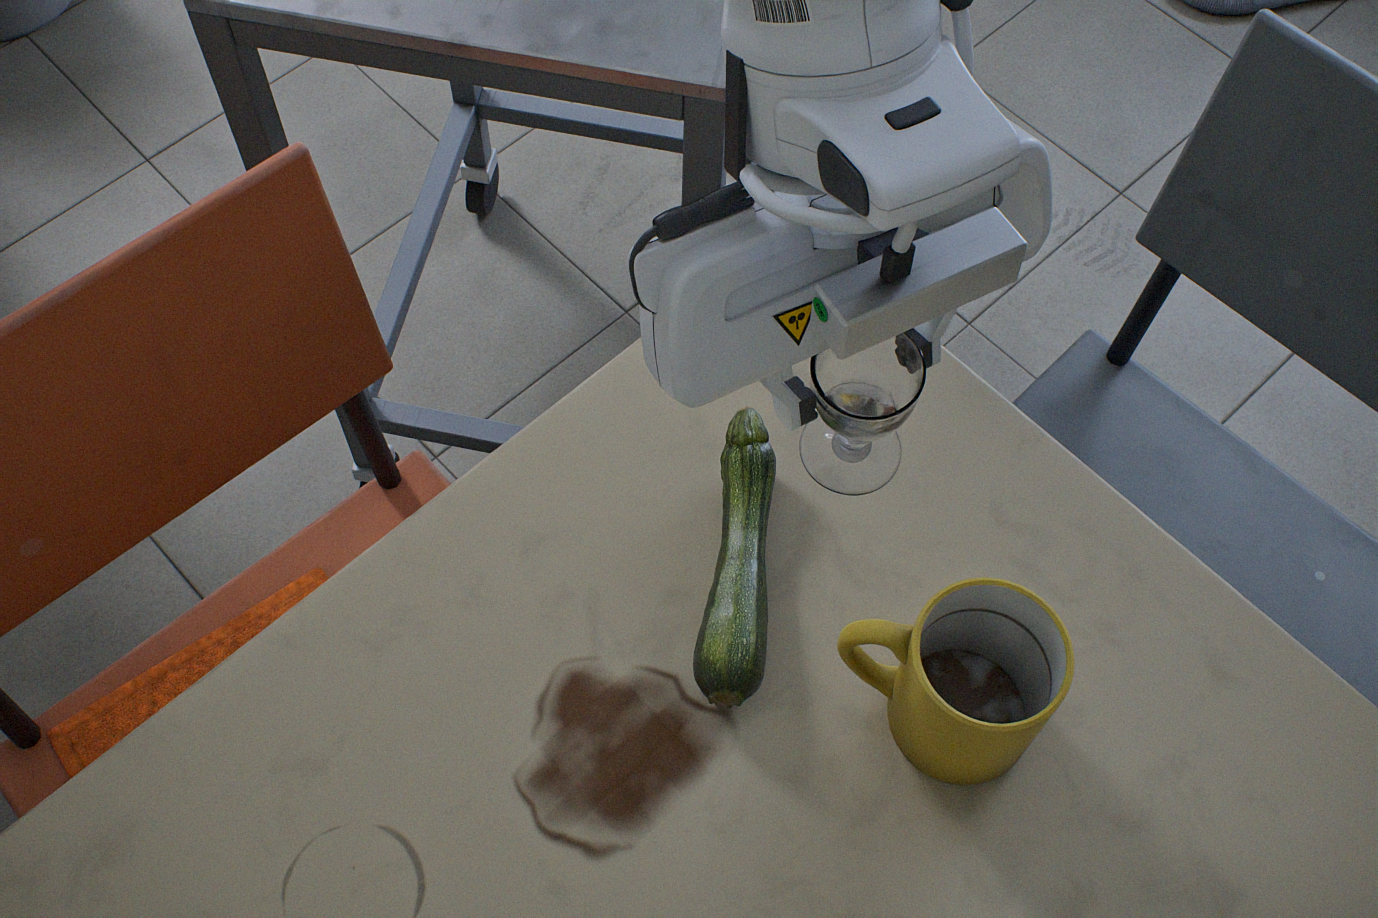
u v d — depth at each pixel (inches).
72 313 34.06
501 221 74.18
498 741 31.25
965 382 35.76
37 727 42.72
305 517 66.04
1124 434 48.25
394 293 62.25
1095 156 76.84
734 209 24.18
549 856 30.11
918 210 21.63
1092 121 77.99
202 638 44.14
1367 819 30.75
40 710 61.54
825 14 21.48
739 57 22.62
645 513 33.91
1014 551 33.59
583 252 73.34
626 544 33.52
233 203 35.30
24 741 42.33
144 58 79.04
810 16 21.53
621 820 30.49
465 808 30.56
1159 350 71.09
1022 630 30.09
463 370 69.91
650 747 31.19
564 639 32.39
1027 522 33.96
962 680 31.83
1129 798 30.88
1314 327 42.45
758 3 21.79
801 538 33.67
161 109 77.35
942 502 34.17
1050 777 31.07
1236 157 41.25
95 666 62.51
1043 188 26.26
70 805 30.45
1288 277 42.16
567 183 75.41
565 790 30.72
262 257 36.89
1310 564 46.10
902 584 33.15
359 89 78.24
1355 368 42.22
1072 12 81.78
